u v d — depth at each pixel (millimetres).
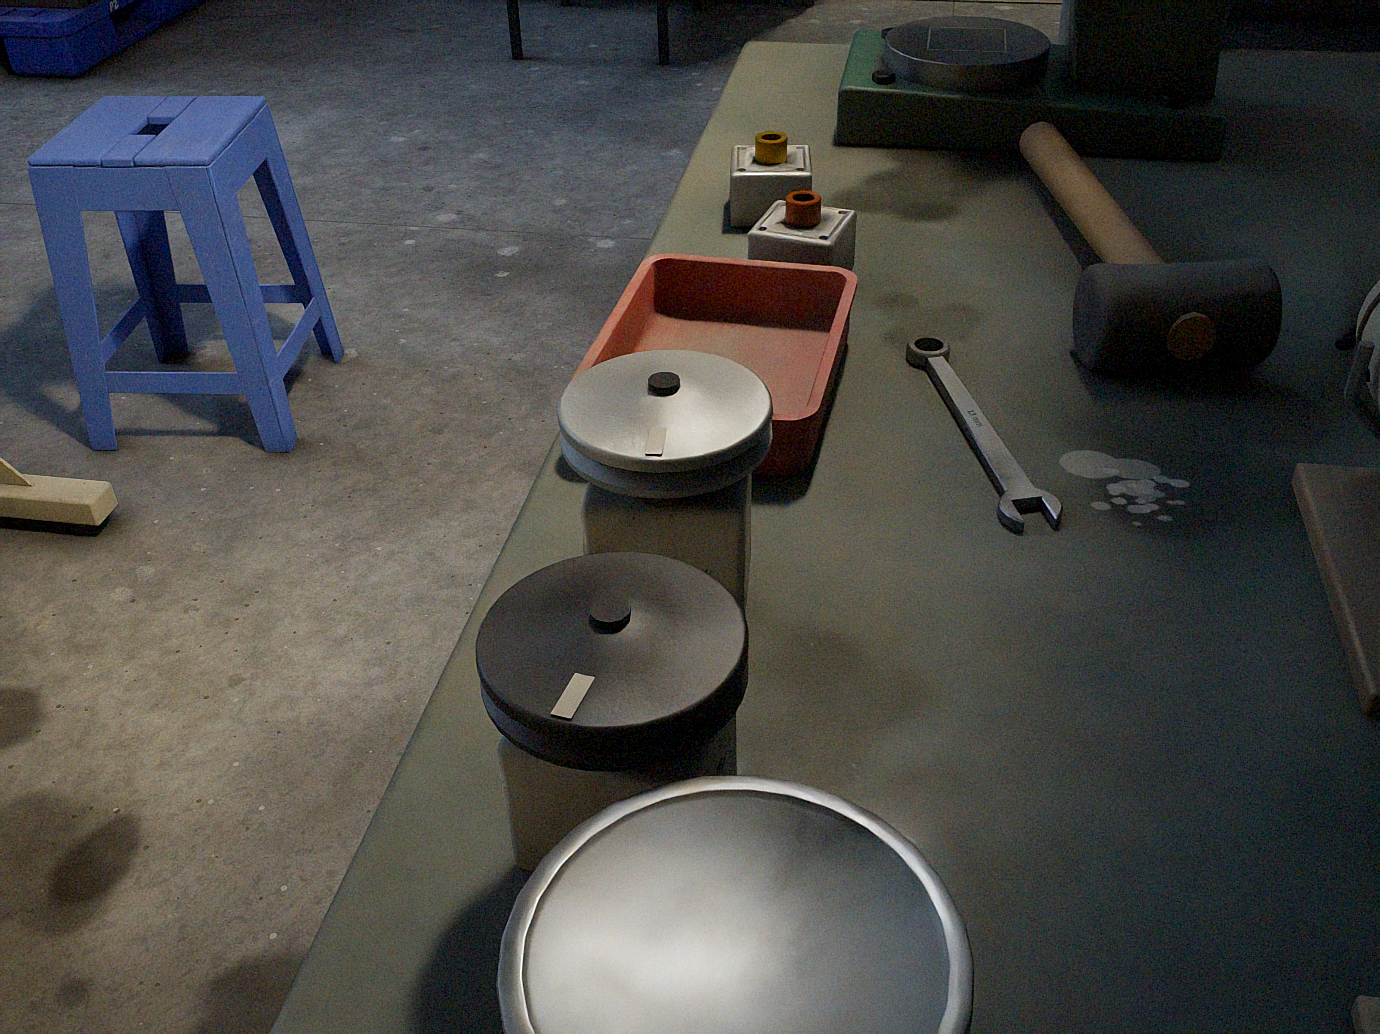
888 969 318
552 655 381
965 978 314
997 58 914
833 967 318
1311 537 561
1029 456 621
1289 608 531
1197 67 904
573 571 413
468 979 401
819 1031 305
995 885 425
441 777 467
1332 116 968
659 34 3505
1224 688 495
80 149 1854
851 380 680
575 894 337
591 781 393
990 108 908
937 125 921
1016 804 452
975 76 908
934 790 458
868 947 323
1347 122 958
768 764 467
